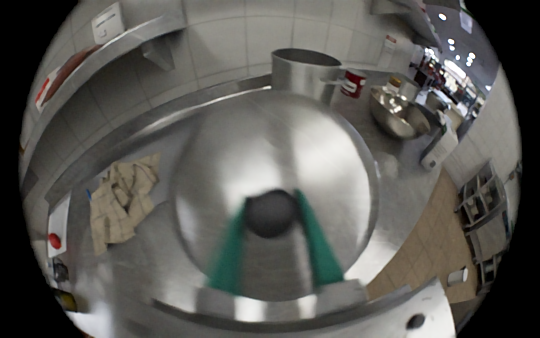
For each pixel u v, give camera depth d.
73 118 0.206
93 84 0.213
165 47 0.273
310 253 0.068
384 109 0.371
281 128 0.125
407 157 0.391
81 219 0.212
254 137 0.124
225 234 0.075
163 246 0.235
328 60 0.395
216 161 0.124
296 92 0.362
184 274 0.210
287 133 0.124
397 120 0.346
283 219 0.086
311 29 0.468
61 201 0.208
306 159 0.119
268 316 0.176
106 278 0.147
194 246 0.121
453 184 1.306
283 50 0.400
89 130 0.293
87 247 0.171
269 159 0.120
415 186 0.324
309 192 0.116
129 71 0.287
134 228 0.246
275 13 0.371
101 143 0.348
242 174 0.120
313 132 0.125
